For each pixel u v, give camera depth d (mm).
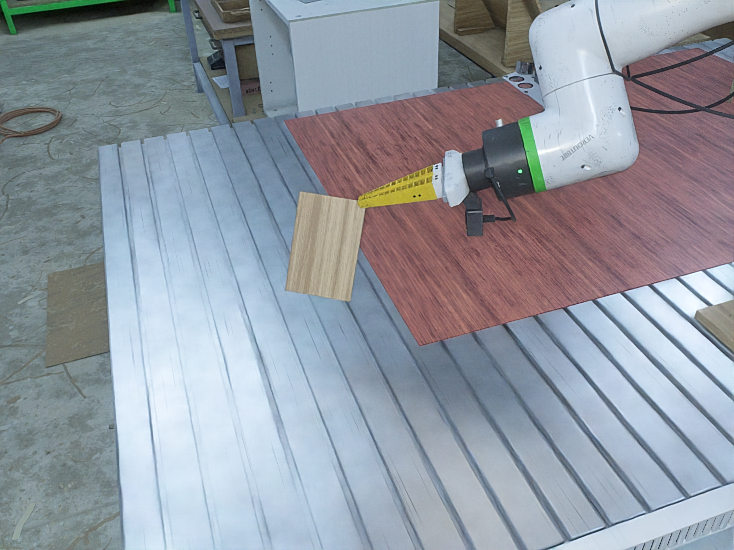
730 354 1021
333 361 1058
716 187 1398
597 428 918
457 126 1675
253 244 1325
